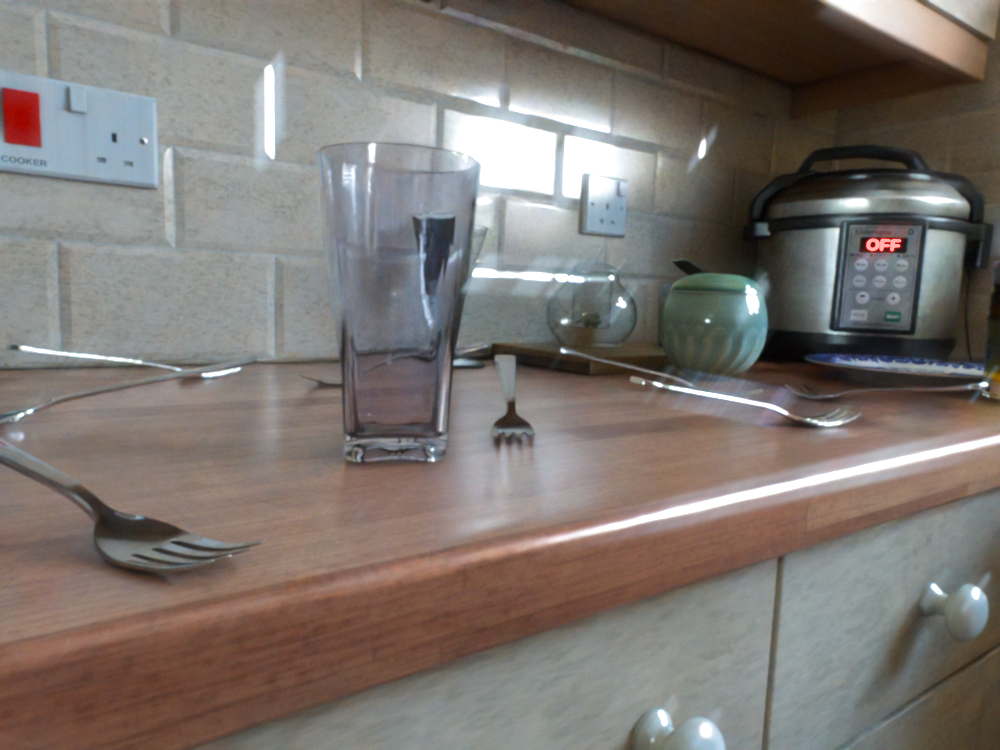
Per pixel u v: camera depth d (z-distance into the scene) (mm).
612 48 1011
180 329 718
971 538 545
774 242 1100
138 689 179
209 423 433
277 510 272
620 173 1051
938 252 998
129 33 662
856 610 448
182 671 185
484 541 247
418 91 842
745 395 635
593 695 311
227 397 532
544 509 287
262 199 750
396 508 280
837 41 1050
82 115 640
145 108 668
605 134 1025
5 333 634
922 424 542
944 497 458
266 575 211
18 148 616
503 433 436
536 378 734
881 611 469
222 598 195
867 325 1000
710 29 1021
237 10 713
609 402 587
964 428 531
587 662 306
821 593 419
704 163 1160
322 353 812
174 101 690
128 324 690
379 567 221
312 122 771
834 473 376
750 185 1237
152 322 703
